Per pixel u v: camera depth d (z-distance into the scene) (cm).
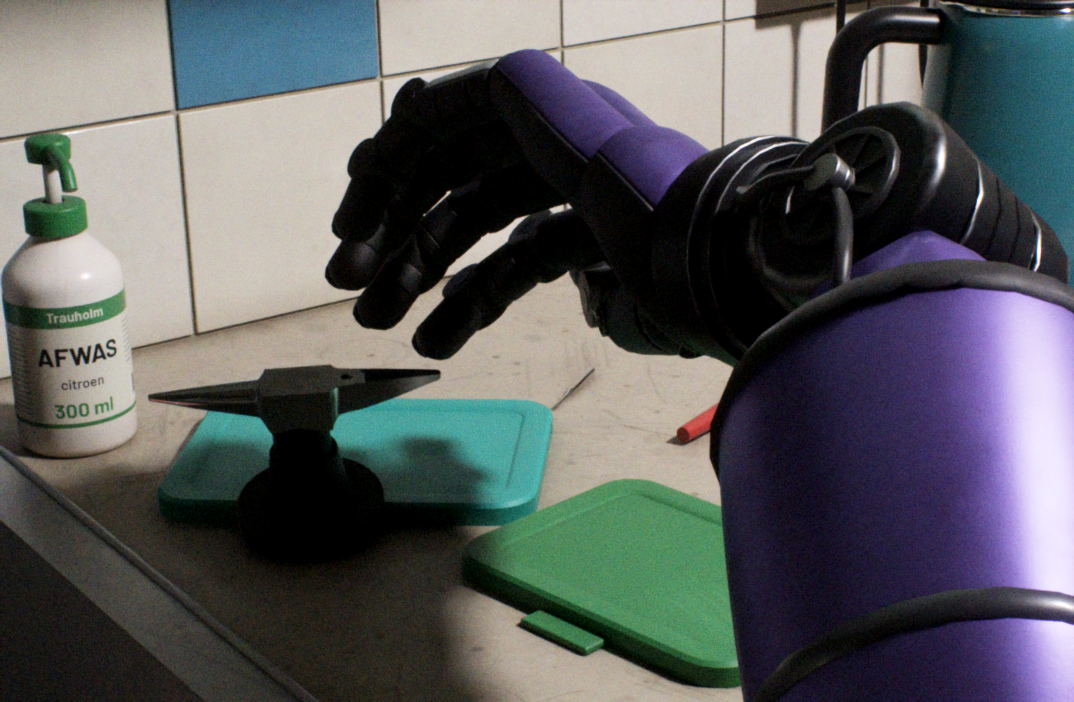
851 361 59.2
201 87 128.7
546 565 97.6
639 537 100.3
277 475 100.7
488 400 118.2
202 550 102.4
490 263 101.4
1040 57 123.9
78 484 110.8
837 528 55.9
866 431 57.2
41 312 110.9
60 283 110.6
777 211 71.2
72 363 112.0
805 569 56.1
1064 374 58.0
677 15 149.9
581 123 81.7
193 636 93.3
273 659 91.4
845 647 53.4
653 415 118.6
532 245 100.5
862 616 53.6
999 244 67.9
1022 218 69.3
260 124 131.9
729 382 63.5
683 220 74.9
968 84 126.2
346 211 94.1
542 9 142.6
